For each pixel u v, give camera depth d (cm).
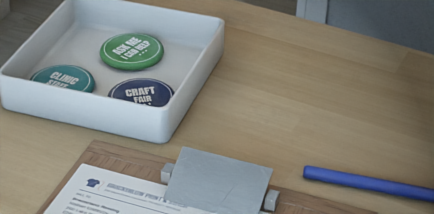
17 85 74.1
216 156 67.5
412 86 78.4
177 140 73.0
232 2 89.8
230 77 79.7
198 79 76.3
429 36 195.8
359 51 82.7
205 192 66.5
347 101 76.8
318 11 205.3
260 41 84.2
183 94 73.2
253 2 278.0
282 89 78.2
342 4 202.4
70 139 73.4
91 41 84.1
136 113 71.3
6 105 76.0
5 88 74.8
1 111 76.5
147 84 77.0
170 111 71.0
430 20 193.4
